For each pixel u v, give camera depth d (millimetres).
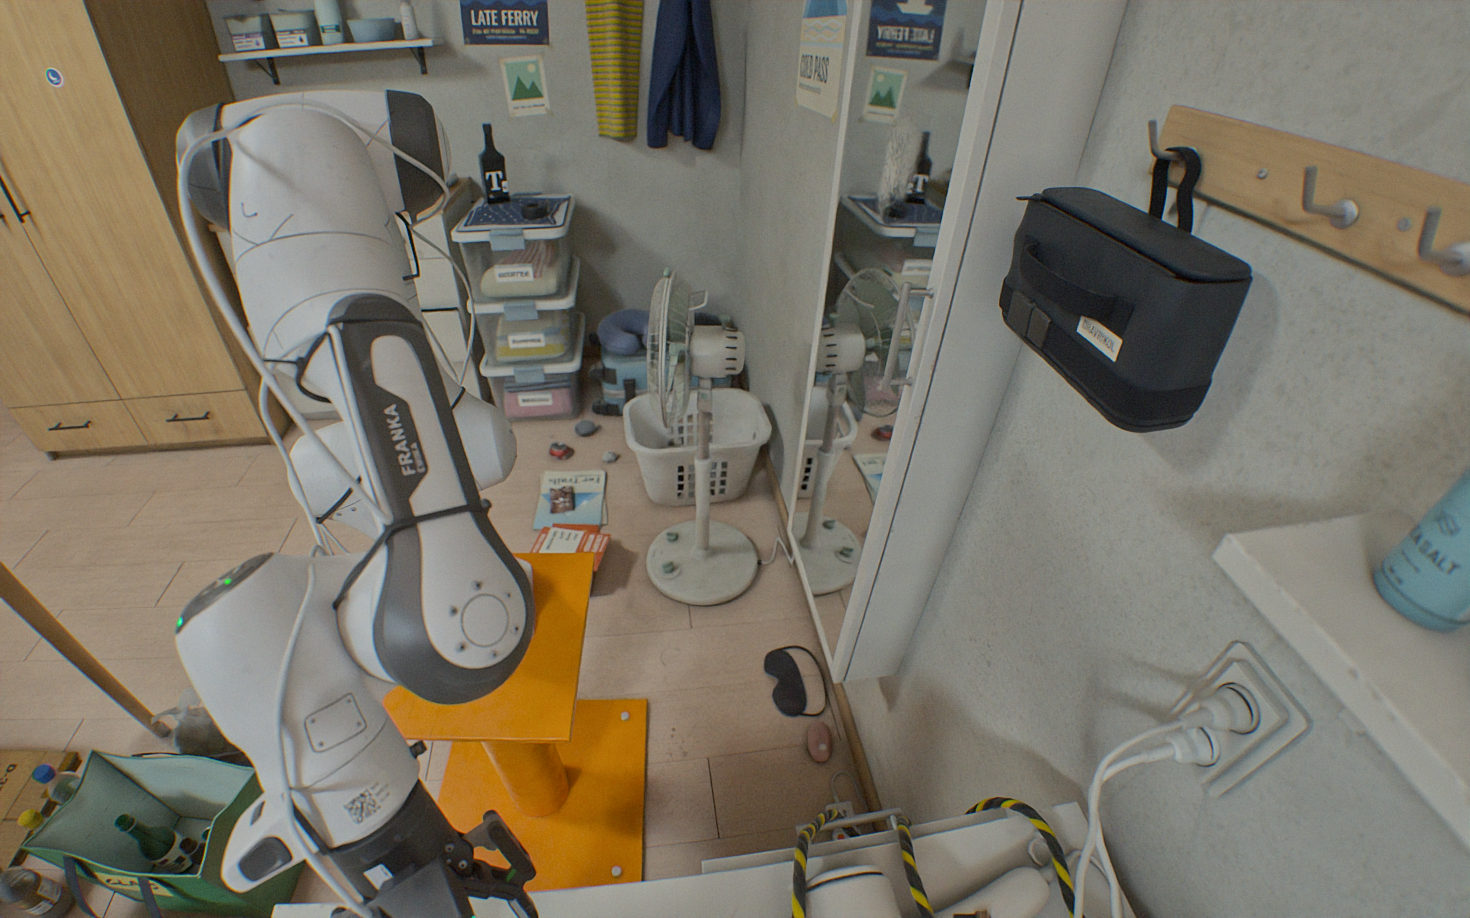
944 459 766
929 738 967
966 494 814
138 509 1816
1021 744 706
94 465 1980
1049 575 648
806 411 1156
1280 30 337
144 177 1481
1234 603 416
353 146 383
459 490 355
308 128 357
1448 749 183
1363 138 300
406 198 483
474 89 1998
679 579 1698
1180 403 417
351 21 1684
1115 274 416
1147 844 498
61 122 1345
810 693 1473
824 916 422
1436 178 256
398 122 446
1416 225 269
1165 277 372
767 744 1362
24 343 1680
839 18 1136
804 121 1441
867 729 1269
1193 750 415
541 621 901
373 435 327
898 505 806
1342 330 327
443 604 322
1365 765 316
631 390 2273
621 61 1965
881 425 800
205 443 2098
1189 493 457
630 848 1152
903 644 1029
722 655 1550
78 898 787
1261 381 387
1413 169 267
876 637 1000
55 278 1585
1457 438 269
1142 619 512
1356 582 252
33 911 861
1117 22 467
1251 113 368
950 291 616
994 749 768
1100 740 566
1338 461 336
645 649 1552
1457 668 212
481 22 1869
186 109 1609
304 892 1027
